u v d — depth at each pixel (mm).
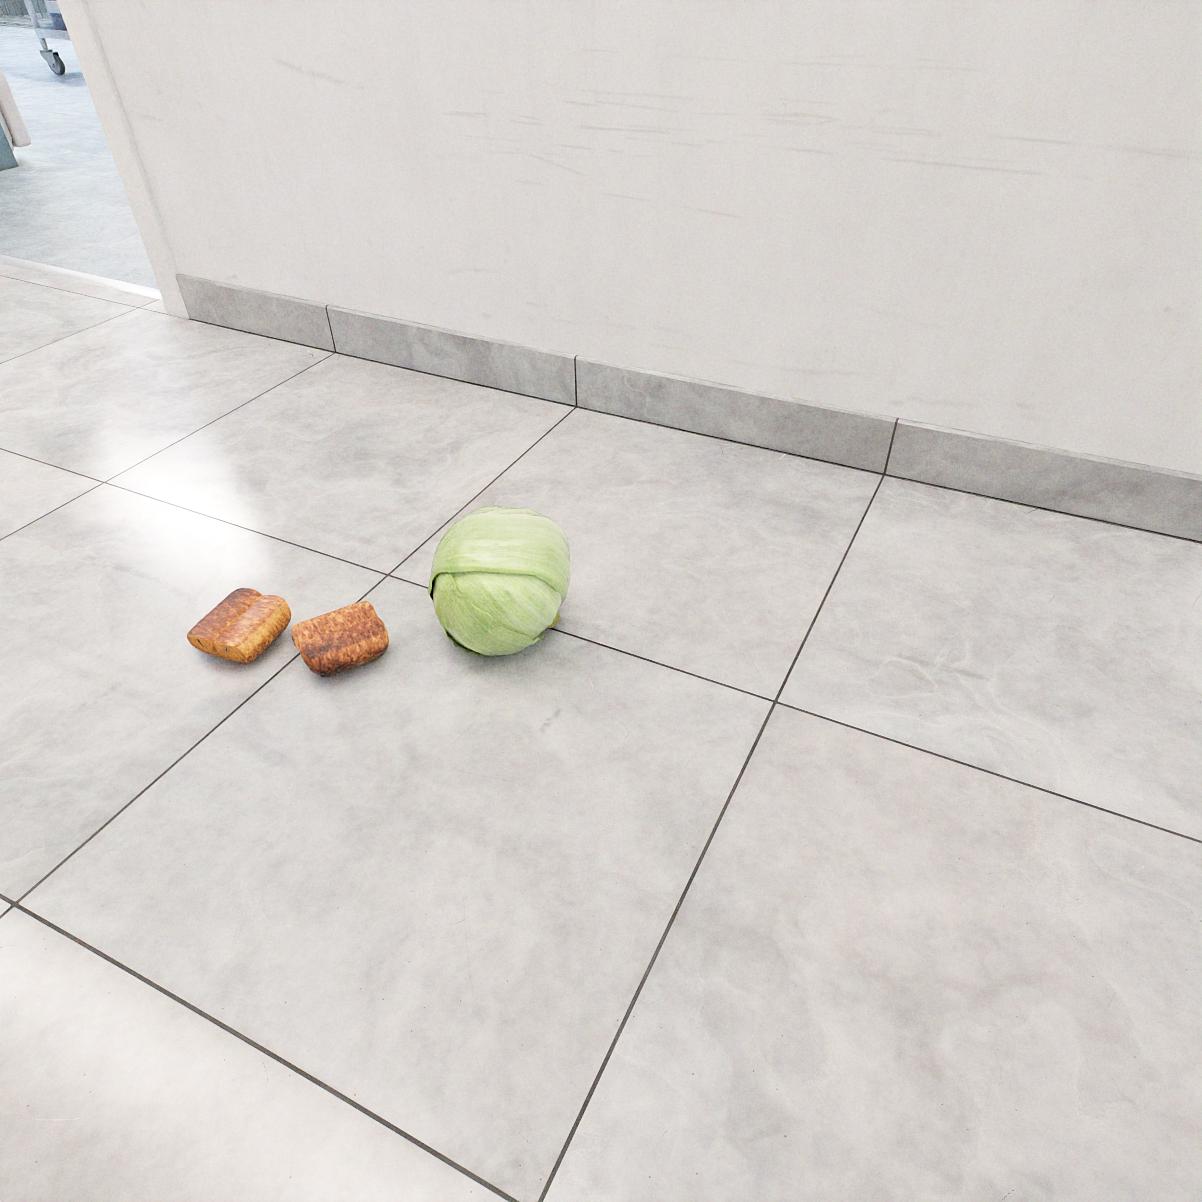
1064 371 1071
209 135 1452
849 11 960
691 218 1167
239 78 1362
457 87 1210
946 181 1011
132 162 1548
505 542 876
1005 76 932
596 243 1249
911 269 1081
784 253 1138
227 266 1607
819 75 1007
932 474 1212
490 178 1266
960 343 1105
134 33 1403
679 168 1136
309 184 1417
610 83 1115
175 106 1450
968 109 963
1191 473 1073
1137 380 1042
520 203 1267
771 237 1134
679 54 1060
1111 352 1037
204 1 1313
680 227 1181
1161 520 1113
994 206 1004
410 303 1464
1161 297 984
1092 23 879
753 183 1106
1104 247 980
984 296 1062
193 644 941
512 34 1136
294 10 1255
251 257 1567
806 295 1157
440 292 1423
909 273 1085
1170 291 977
